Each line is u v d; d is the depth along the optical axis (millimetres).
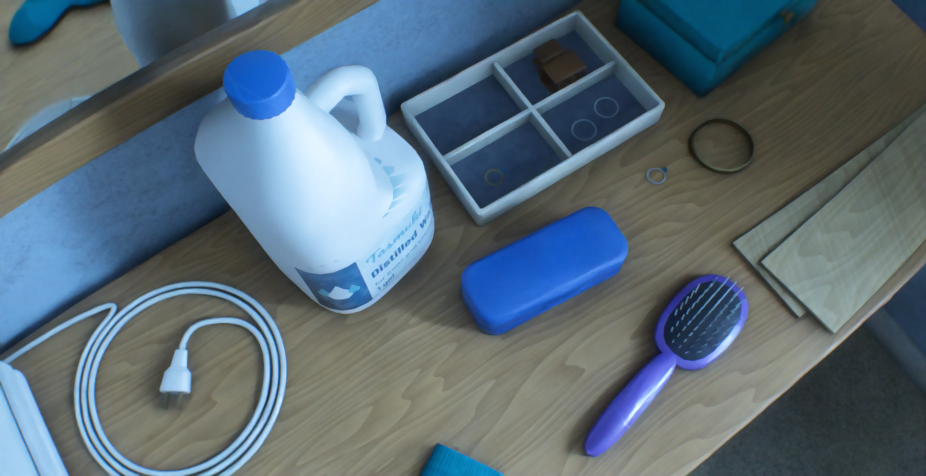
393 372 667
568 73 773
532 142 767
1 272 618
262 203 503
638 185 749
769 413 1463
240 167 502
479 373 666
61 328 682
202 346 680
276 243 545
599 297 697
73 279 695
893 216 720
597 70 782
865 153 757
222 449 639
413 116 753
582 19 806
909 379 1485
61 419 649
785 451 1430
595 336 680
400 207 593
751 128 778
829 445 1432
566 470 629
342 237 548
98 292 704
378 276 648
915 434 1434
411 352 675
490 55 857
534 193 739
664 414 649
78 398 654
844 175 746
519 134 772
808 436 1441
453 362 670
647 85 765
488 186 745
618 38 832
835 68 811
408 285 704
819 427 1449
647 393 643
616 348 675
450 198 745
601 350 674
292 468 632
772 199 741
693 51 753
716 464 1422
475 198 739
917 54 821
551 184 746
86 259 685
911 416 1451
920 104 790
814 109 787
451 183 732
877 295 695
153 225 712
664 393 657
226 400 658
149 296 697
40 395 658
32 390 660
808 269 697
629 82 786
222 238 728
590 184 750
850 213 722
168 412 653
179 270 713
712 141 771
